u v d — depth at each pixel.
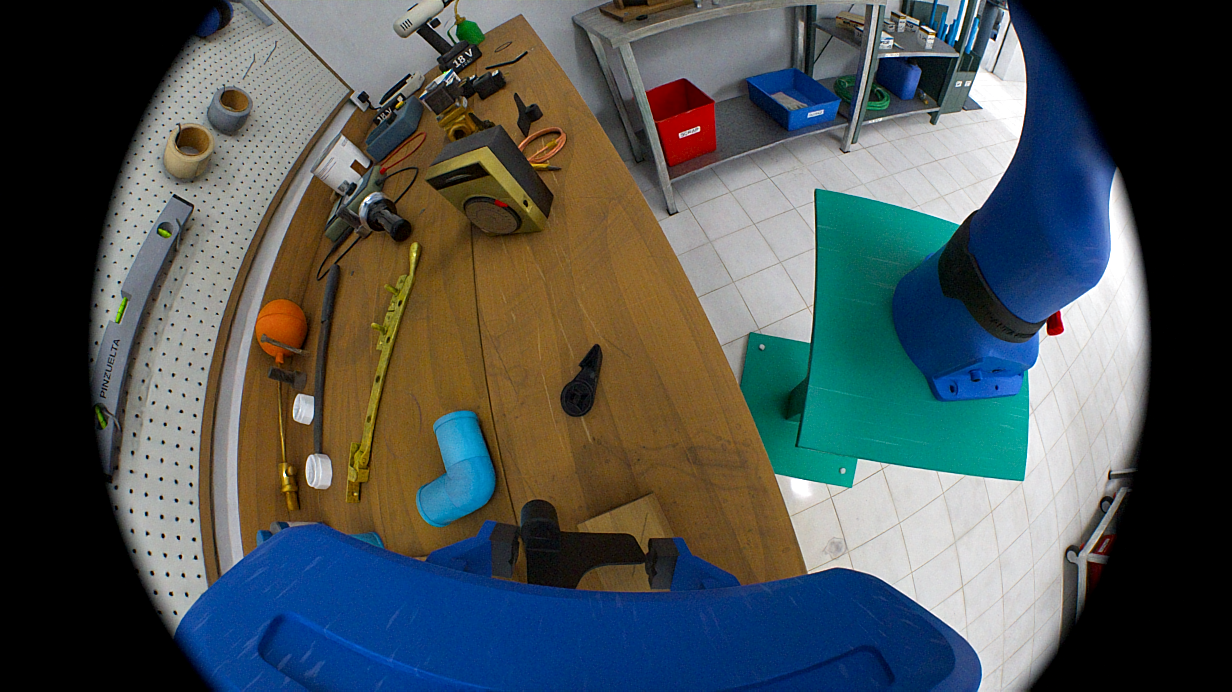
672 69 1.085
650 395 0.195
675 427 0.185
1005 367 0.178
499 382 0.232
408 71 0.750
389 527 0.227
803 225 1.122
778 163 1.243
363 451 0.252
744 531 0.155
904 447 0.243
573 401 0.205
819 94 1.015
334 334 0.353
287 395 0.376
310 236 0.498
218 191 0.252
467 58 0.560
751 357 1.035
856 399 0.276
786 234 1.134
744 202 1.233
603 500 0.184
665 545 0.117
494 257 0.276
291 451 0.330
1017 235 0.099
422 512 0.182
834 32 0.776
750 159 1.293
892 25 0.667
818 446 0.276
